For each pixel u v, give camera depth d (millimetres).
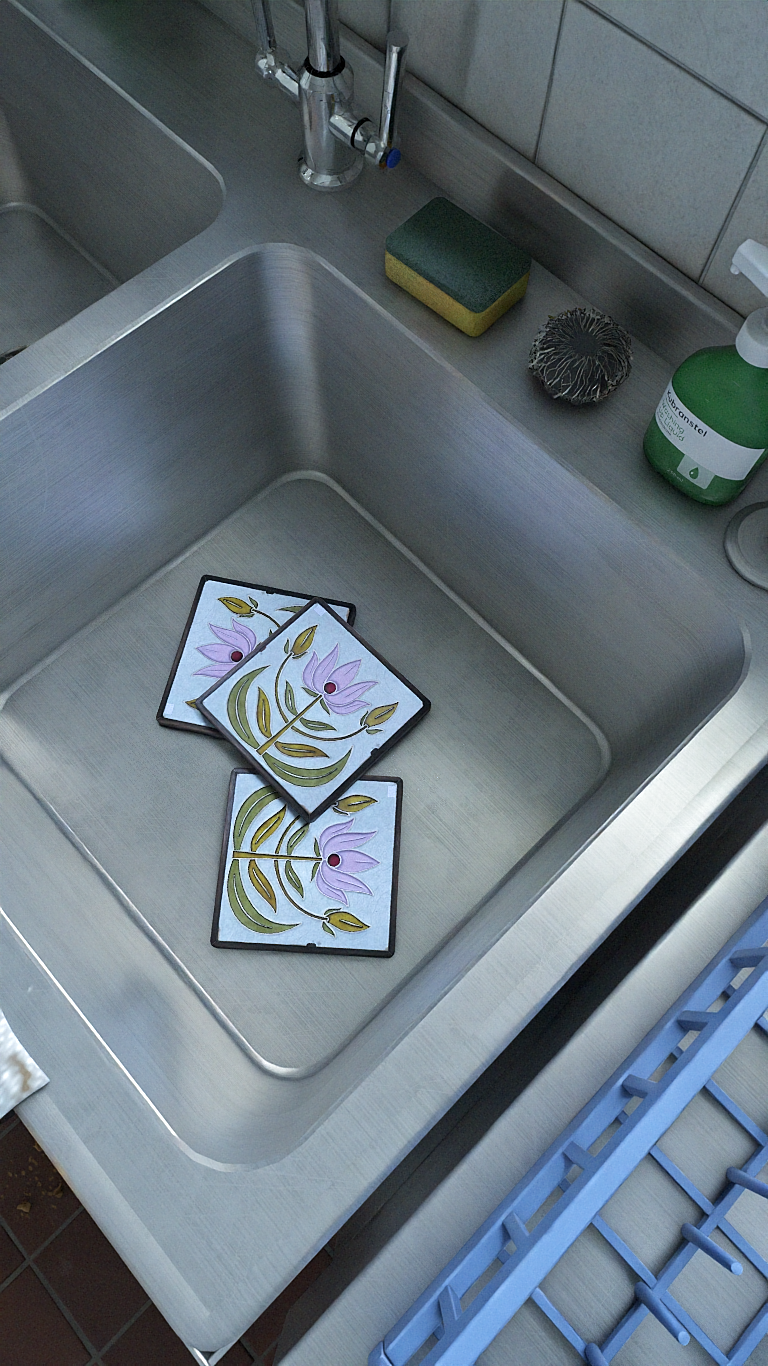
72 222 997
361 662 821
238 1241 433
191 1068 563
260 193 681
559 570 693
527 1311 466
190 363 704
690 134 511
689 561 571
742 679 544
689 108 500
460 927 758
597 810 622
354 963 749
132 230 885
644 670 695
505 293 620
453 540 799
